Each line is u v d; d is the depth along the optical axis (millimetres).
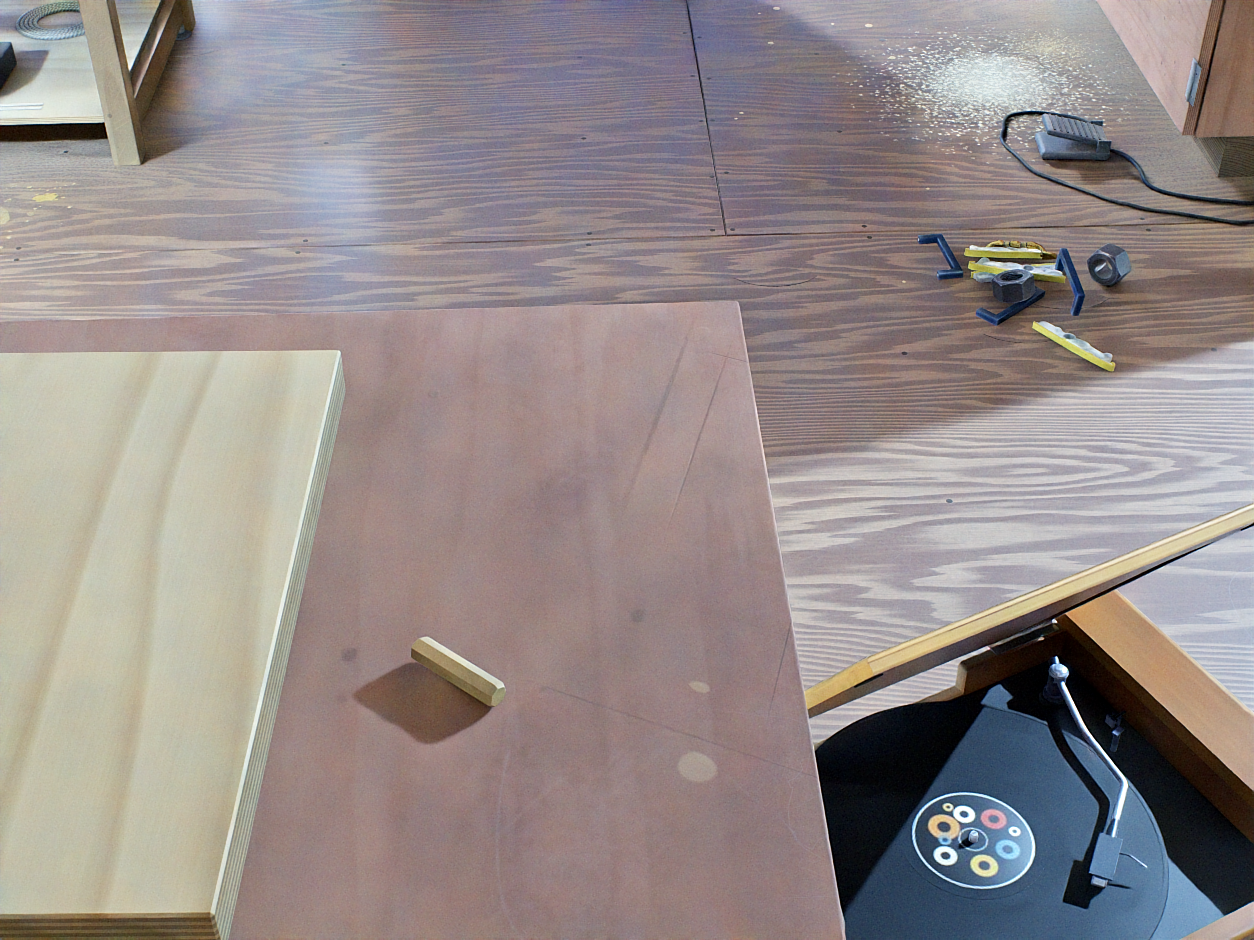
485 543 539
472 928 424
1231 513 1181
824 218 2472
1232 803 1364
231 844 425
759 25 3004
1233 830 1364
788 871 437
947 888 1303
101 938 411
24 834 425
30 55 2729
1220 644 1775
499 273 2360
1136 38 2697
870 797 1375
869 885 1306
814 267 2366
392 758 468
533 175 2580
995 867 1318
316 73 2864
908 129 2689
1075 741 1421
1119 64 2868
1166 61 2565
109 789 437
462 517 549
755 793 457
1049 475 1998
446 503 555
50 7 2865
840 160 2610
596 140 2667
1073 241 2416
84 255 2406
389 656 499
